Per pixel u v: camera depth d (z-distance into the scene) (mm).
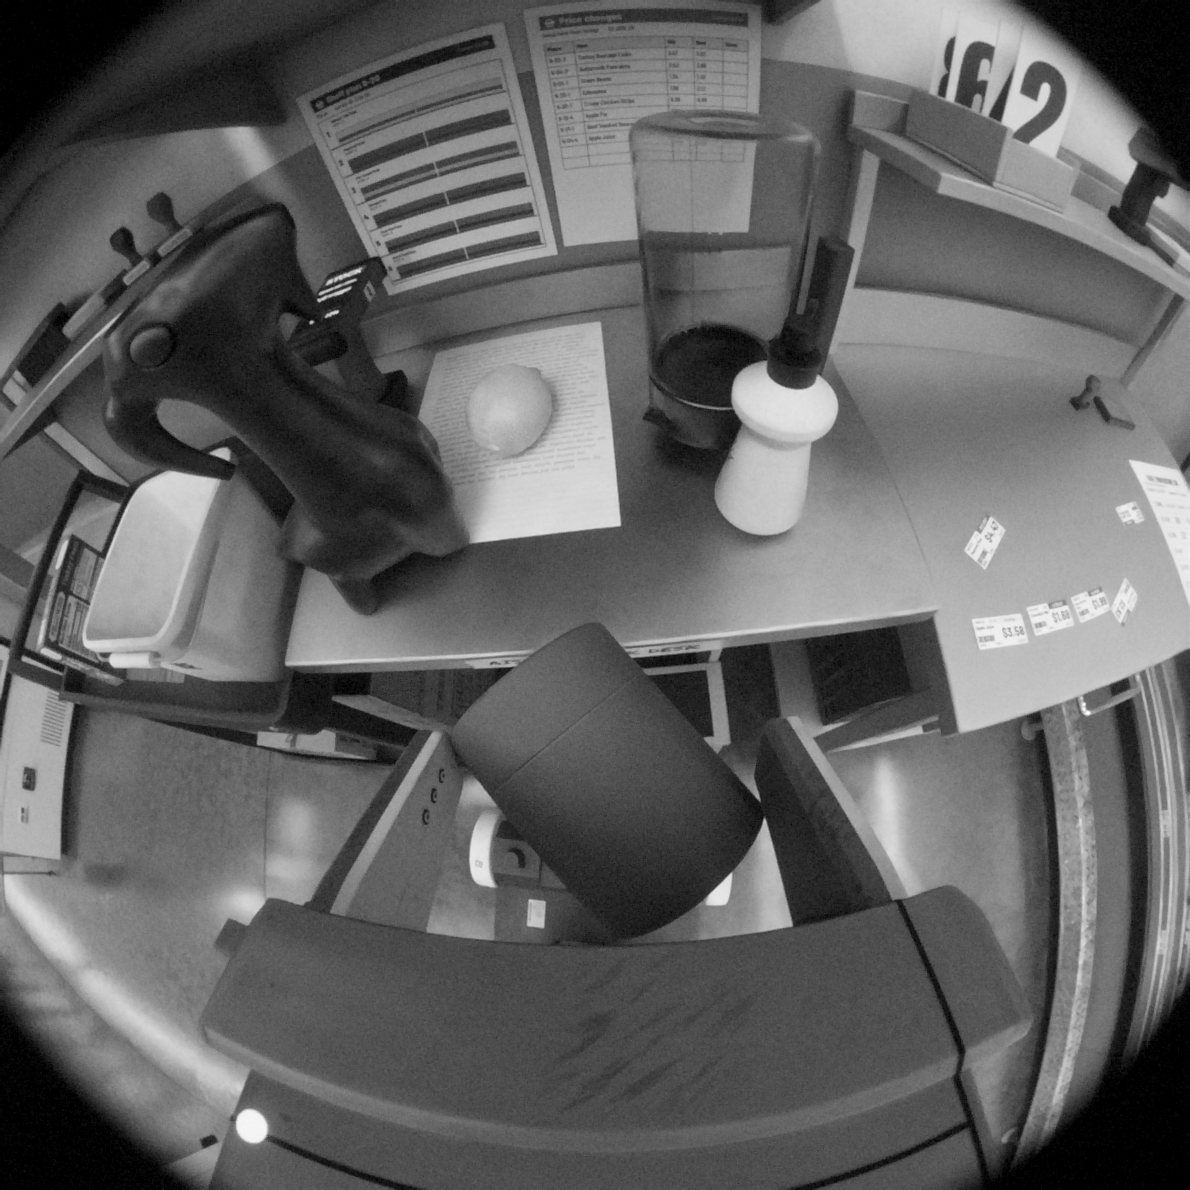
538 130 315
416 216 387
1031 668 313
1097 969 441
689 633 326
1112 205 179
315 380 234
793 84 249
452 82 255
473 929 996
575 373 462
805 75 237
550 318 520
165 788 1267
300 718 406
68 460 569
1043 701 297
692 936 799
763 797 99
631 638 331
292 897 1064
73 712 1460
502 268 465
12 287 223
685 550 355
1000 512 385
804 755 87
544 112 296
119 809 1241
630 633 333
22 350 277
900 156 224
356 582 344
